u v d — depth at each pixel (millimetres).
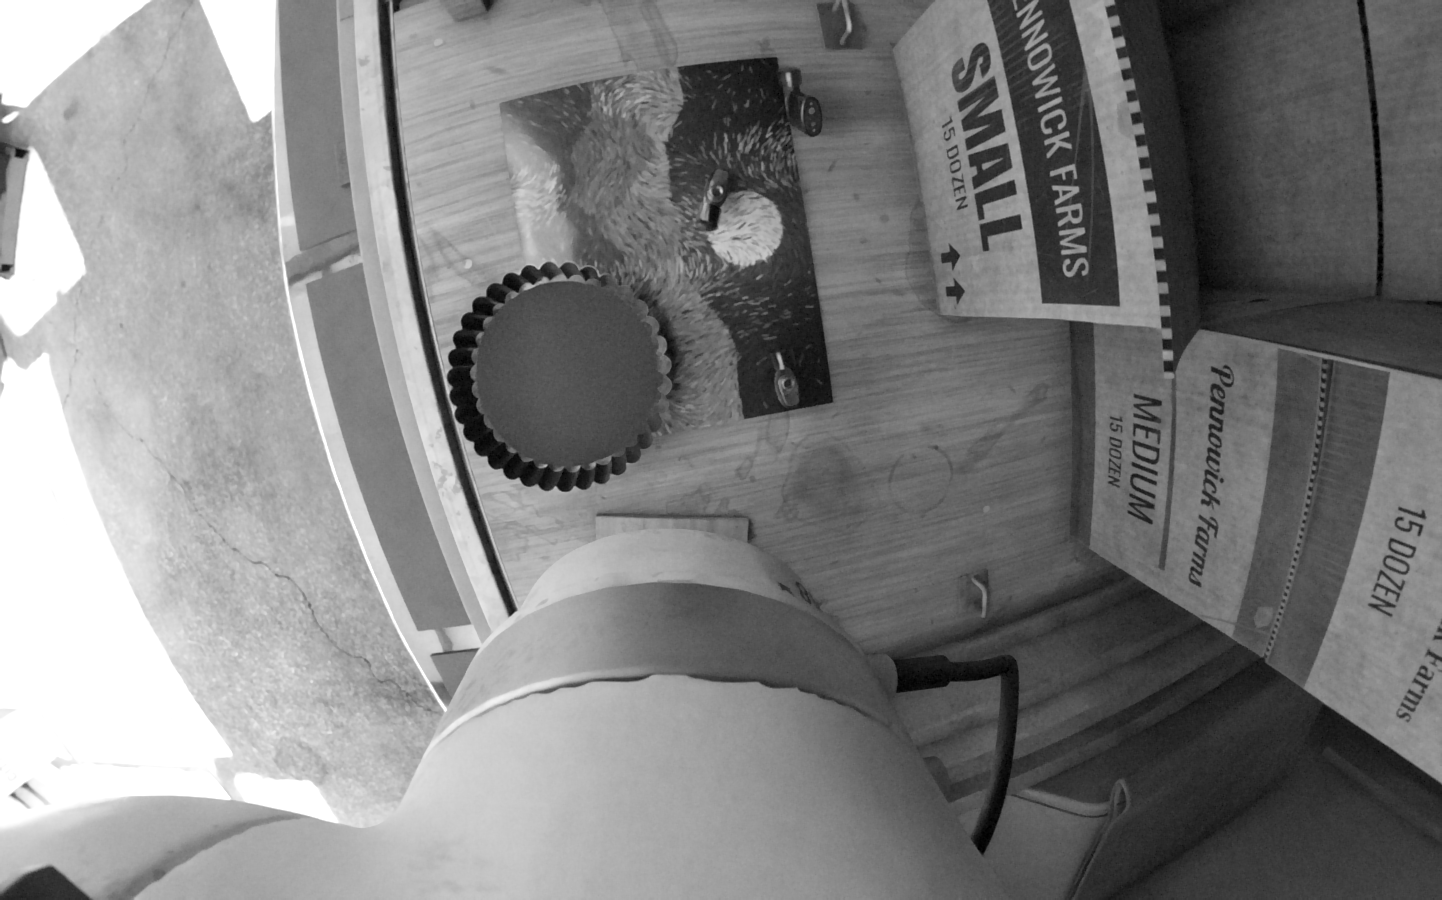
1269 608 340
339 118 457
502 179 450
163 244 758
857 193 506
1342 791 529
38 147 586
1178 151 174
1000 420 599
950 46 367
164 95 657
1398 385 209
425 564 626
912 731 511
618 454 541
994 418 597
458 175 441
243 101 718
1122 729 528
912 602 650
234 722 1108
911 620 658
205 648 1032
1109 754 542
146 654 1000
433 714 1187
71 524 855
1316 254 305
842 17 446
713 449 557
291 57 416
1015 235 378
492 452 492
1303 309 247
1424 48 162
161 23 599
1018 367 584
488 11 394
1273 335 194
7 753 839
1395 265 237
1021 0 265
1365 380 235
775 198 495
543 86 430
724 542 117
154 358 821
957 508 622
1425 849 367
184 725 1083
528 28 408
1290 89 271
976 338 567
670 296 507
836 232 514
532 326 492
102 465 845
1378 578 233
